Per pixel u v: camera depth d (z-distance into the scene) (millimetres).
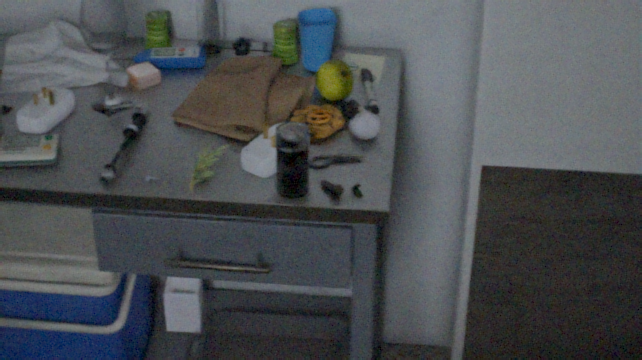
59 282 2120
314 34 2127
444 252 2542
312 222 1915
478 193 2341
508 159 2292
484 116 2242
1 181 1896
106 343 2188
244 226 1925
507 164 2298
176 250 1965
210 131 2016
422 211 2487
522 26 2130
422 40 2264
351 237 1922
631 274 2423
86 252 2119
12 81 2148
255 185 1896
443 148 2396
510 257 2422
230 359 2419
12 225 2178
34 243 2137
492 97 2218
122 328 2200
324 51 2153
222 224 1926
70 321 2163
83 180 1901
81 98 2103
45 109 2008
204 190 1883
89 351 2202
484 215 2368
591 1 2090
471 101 2325
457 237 2513
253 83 2056
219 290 2596
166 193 1876
